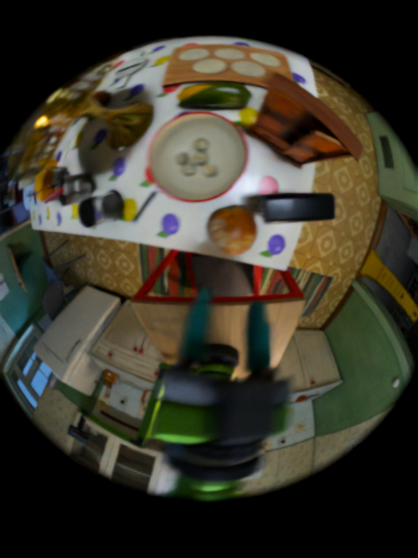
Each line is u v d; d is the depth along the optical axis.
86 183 0.247
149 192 0.284
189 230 0.318
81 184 0.235
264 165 0.227
